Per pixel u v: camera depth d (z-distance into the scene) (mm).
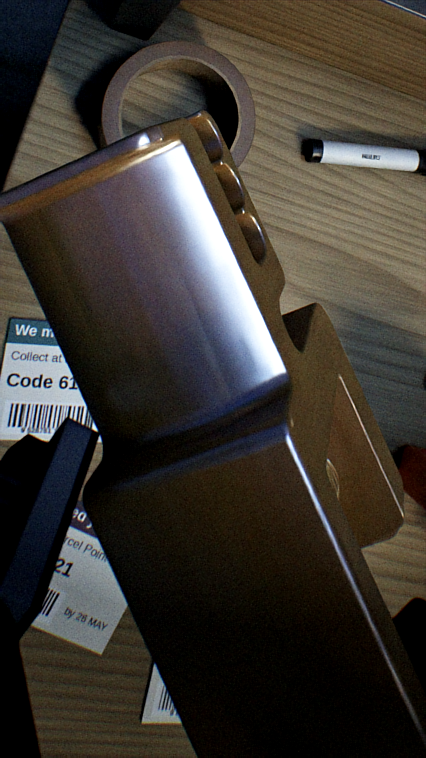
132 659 468
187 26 520
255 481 120
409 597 533
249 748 124
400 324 552
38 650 451
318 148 526
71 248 132
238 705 124
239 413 129
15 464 123
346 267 542
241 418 127
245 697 124
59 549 111
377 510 170
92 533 465
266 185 528
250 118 478
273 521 121
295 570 121
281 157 534
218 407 130
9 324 463
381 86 566
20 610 101
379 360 543
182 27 519
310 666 121
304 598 121
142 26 472
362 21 437
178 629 124
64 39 491
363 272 546
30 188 122
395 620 150
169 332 130
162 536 124
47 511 115
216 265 132
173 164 132
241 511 121
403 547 535
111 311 132
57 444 127
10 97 1328
